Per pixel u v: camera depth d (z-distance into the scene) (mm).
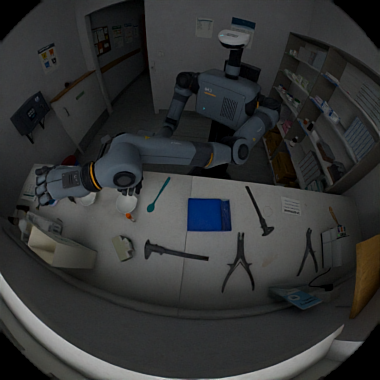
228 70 476
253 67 519
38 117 804
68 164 1449
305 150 1317
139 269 455
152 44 1255
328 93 735
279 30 774
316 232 518
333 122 667
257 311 326
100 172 235
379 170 343
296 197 612
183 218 556
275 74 1394
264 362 72
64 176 223
